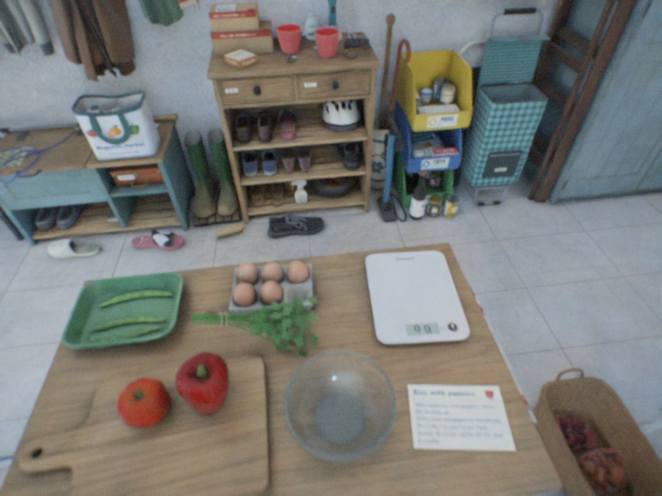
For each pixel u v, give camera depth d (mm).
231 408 651
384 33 2053
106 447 612
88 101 1868
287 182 2459
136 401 608
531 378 1616
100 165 1904
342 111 1980
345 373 712
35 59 1936
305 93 1818
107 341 725
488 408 661
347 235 2223
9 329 1827
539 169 2272
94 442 617
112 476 583
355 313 802
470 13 2040
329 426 648
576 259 2065
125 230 2285
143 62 2007
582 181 2237
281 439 635
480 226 2254
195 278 874
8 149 1982
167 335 774
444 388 687
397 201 2424
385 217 2294
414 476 595
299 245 2174
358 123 2064
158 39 1944
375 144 2287
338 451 621
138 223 2243
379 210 2340
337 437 635
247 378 687
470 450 618
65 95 2069
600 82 1912
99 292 834
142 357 741
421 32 2073
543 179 2431
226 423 634
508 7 2043
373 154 2338
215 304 824
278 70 1712
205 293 845
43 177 1934
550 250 2114
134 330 781
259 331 728
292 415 661
